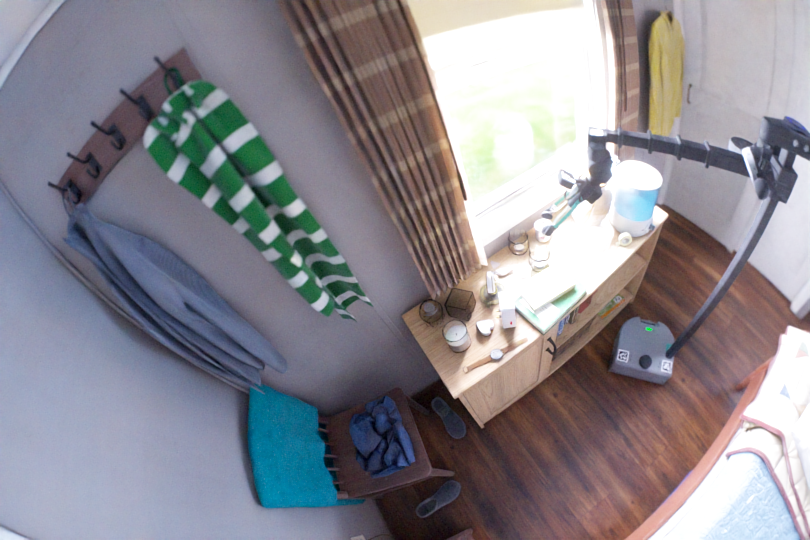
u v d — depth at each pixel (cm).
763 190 28.2
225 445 71.0
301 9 36.2
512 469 119.2
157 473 41.4
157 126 35.4
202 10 31.3
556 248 101.9
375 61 49.2
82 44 18.6
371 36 44.7
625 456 99.6
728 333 103.6
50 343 29.2
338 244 82.7
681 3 60.6
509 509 106.5
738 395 81.9
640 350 115.3
